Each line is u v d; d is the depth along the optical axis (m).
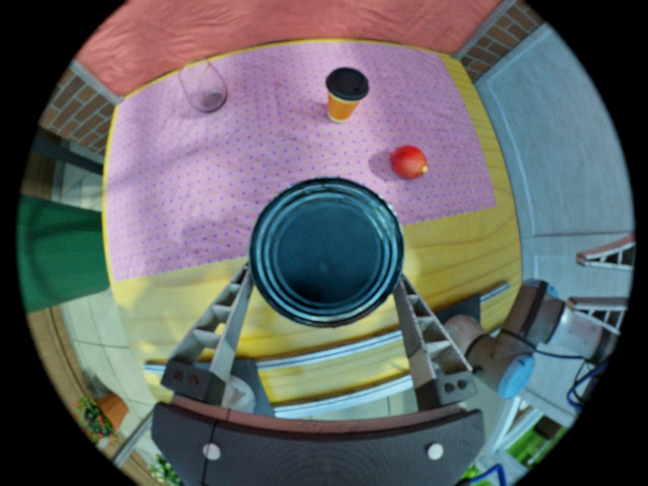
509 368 0.202
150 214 0.351
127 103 0.337
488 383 0.230
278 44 0.389
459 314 0.394
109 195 0.335
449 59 0.448
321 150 0.393
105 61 0.173
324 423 0.054
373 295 0.113
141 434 0.203
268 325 0.376
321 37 0.396
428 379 0.067
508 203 0.450
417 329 0.085
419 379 0.073
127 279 0.340
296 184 0.097
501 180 0.449
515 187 0.679
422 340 0.080
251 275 0.102
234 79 0.375
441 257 0.418
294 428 0.052
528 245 0.655
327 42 0.402
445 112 0.432
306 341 0.383
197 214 0.364
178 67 0.353
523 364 0.191
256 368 0.349
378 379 0.398
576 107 0.241
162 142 0.355
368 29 0.379
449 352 0.078
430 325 0.093
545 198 0.537
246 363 0.343
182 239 0.360
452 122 0.433
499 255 0.441
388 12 0.313
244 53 0.378
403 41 0.420
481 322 0.432
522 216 0.671
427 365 0.070
